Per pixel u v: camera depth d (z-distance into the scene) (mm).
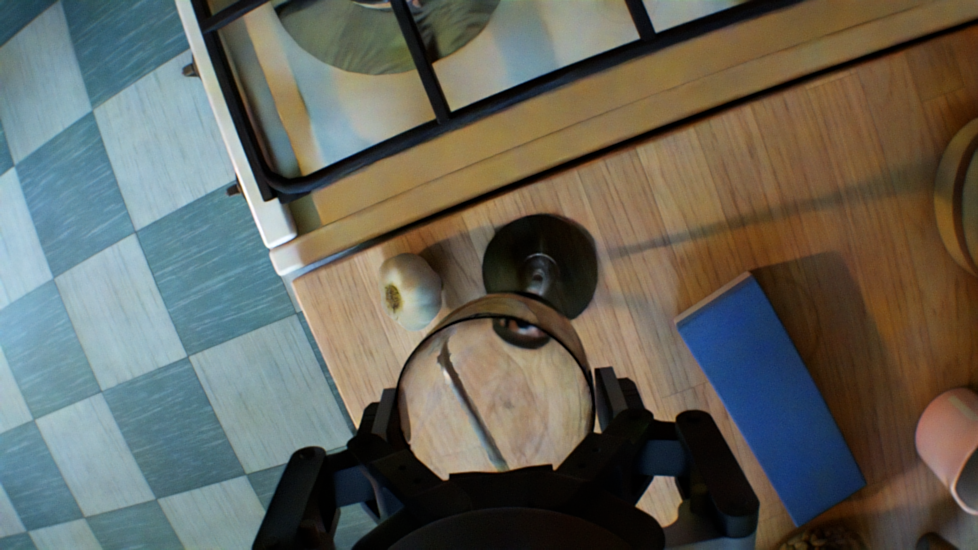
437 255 485
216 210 1463
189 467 1612
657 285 473
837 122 435
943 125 425
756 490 495
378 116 500
